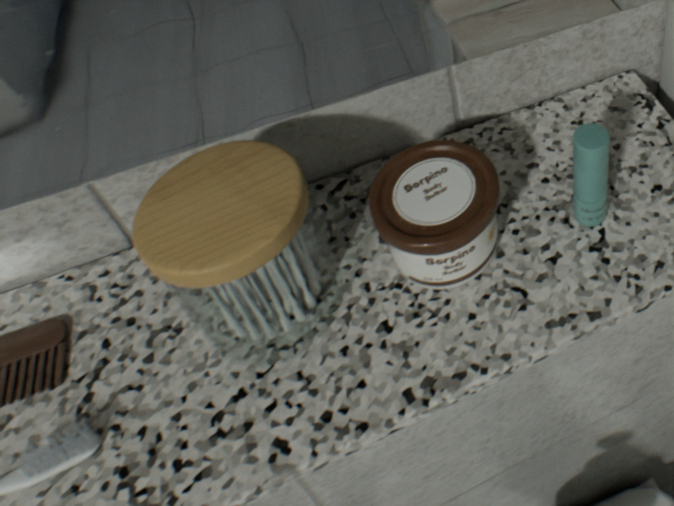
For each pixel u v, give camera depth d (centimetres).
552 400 41.8
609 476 56.7
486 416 38.9
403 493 40.1
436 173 38.6
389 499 39.7
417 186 37.9
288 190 32.4
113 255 40.5
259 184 32.7
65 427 33.5
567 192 43.7
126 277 39.4
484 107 47.8
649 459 59.1
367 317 37.6
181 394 34.6
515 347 36.3
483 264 39.1
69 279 39.4
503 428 41.0
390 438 35.2
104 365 35.7
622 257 40.2
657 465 61.4
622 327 40.0
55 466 31.8
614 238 41.2
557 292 38.6
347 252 40.6
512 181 44.3
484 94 47.1
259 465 32.2
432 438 37.5
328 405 34.2
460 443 39.5
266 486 31.7
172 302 38.3
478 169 38.8
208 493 31.4
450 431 37.9
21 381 34.8
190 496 31.3
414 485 40.1
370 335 36.8
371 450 35.1
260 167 33.4
